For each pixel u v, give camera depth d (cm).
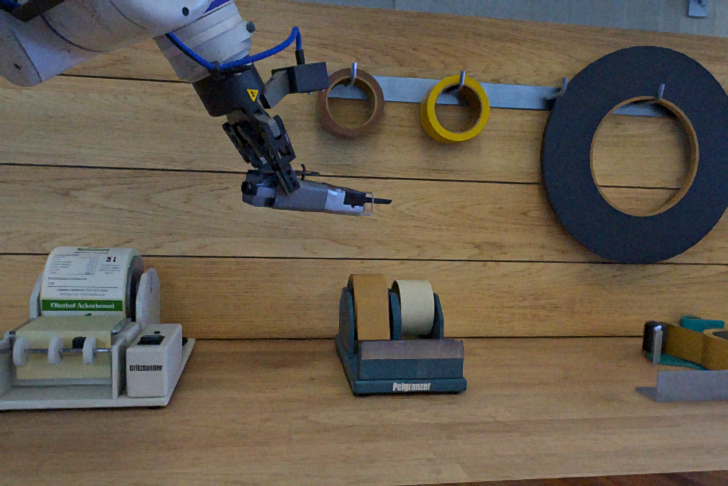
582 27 101.8
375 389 74.0
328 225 98.7
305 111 96.1
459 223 102.3
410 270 101.8
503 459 58.5
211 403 70.4
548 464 57.8
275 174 71.1
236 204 96.0
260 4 93.1
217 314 97.5
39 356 68.1
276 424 65.0
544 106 101.8
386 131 98.5
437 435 63.6
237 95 65.7
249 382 78.1
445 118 99.8
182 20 43.9
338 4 98.2
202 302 96.9
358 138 97.9
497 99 100.4
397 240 100.9
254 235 97.0
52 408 67.2
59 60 53.3
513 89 100.6
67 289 76.4
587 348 101.0
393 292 88.4
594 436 64.8
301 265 98.8
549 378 84.2
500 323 105.6
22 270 92.0
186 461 55.8
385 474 54.6
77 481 51.5
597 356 96.3
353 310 85.3
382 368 74.1
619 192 106.3
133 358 66.5
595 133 100.4
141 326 78.0
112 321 73.4
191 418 65.8
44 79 54.2
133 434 61.2
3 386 66.5
